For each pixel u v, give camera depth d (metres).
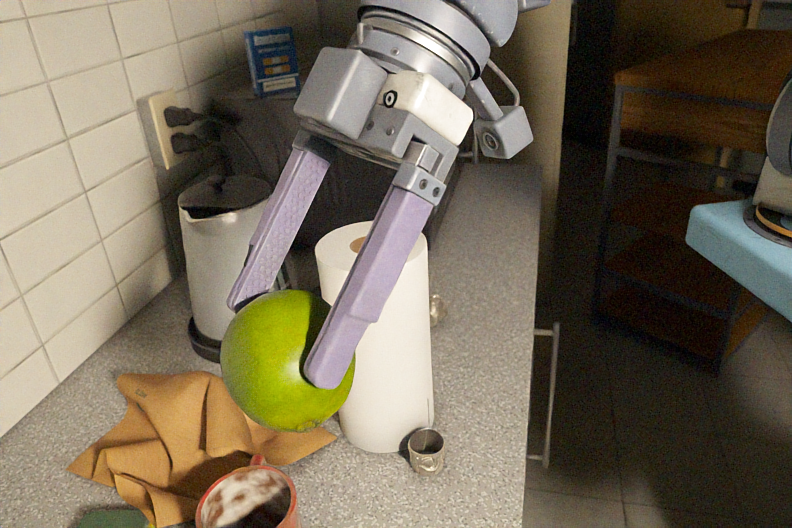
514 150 0.344
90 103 0.817
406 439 0.647
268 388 0.278
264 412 0.283
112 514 0.562
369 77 0.270
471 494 0.596
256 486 0.530
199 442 0.633
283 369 0.278
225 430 0.598
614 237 3.021
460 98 0.295
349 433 0.660
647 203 2.226
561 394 2.028
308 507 0.594
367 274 0.262
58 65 0.760
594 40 3.989
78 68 0.792
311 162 0.327
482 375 0.755
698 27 3.474
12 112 0.698
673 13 3.581
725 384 2.023
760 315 2.251
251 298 0.331
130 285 0.918
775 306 0.536
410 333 0.588
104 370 0.812
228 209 0.745
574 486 1.692
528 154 2.217
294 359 0.279
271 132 0.991
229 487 0.519
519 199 1.243
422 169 0.263
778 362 2.106
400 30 0.271
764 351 2.163
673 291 2.087
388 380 0.602
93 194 0.832
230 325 0.301
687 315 2.280
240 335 0.288
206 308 0.787
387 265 0.266
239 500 0.531
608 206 2.127
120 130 0.877
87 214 0.823
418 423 0.648
